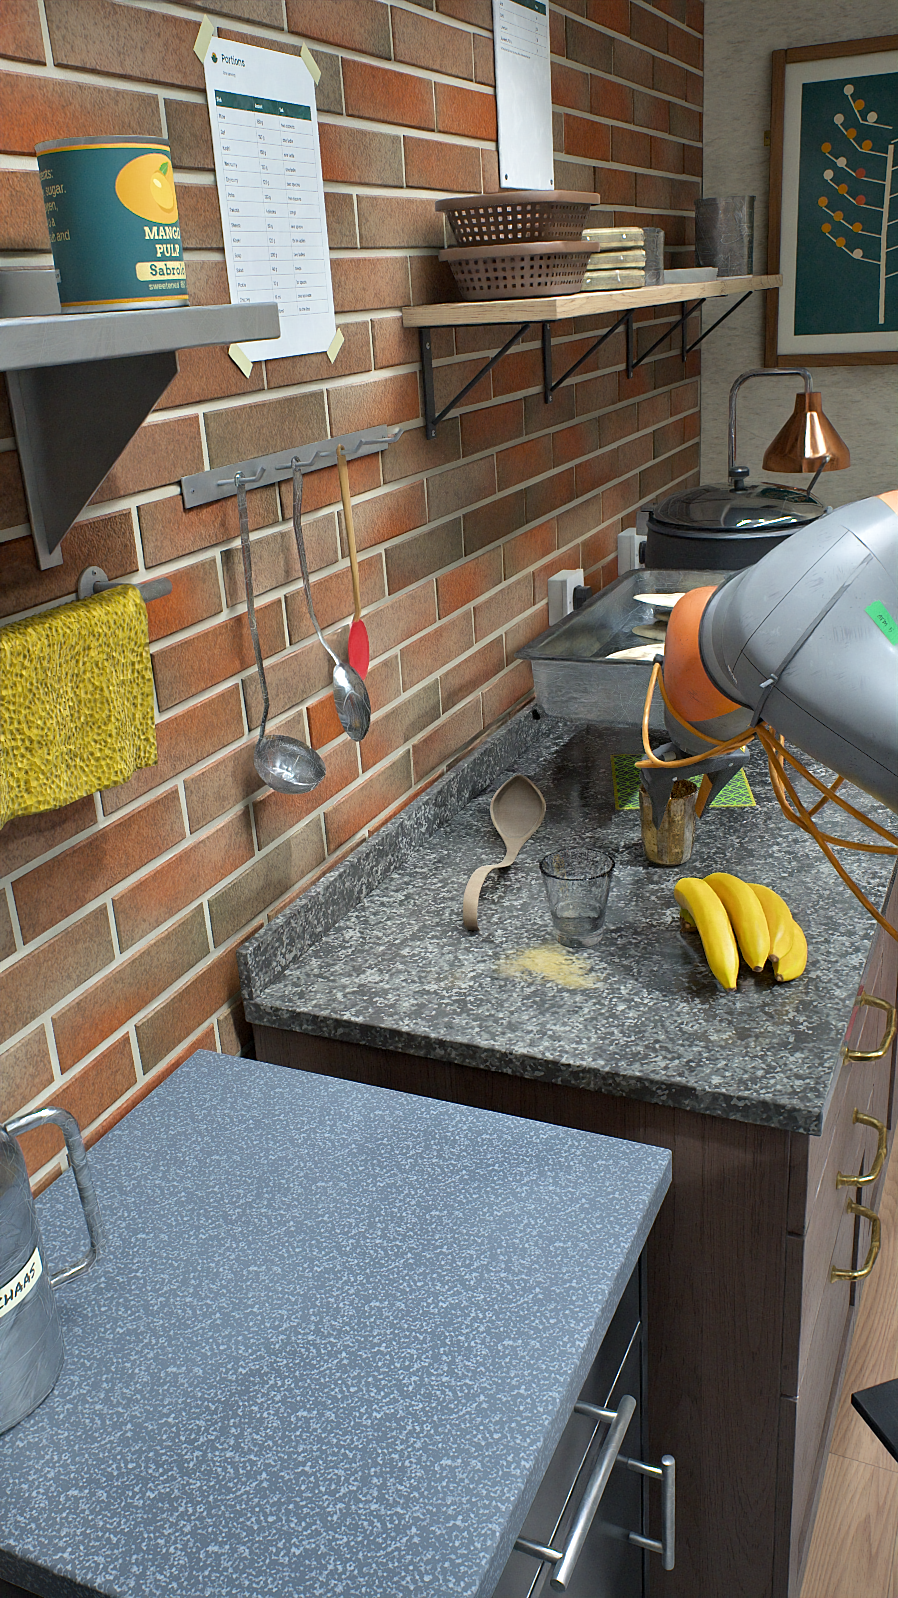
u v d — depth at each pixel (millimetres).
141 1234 1079
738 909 1365
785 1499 1365
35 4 1027
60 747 1016
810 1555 1683
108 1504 838
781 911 1382
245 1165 1156
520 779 1757
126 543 1193
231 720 1378
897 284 2777
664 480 2827
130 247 953
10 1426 895
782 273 2862
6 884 1098
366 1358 939
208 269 1266
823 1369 1616
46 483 1070
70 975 1180
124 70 1129
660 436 2765
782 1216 1236
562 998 1371
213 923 1385
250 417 1356
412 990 1406
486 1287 998
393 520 1675
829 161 2747
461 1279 1008
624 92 2339
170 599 1262
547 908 1569
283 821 1495
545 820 1823
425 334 1692
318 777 1415
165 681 1266
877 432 2912
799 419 2590
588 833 1772
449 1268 1020
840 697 906
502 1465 847
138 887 1259
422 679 1801
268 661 1440
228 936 1412
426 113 1649
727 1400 1346
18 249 1036
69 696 1028
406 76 1591
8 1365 883
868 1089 1730
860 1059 1397
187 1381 929
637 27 2371
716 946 1336
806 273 2843
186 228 1228
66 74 1070
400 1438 872
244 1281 1020
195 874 1345
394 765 1746
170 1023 1330
